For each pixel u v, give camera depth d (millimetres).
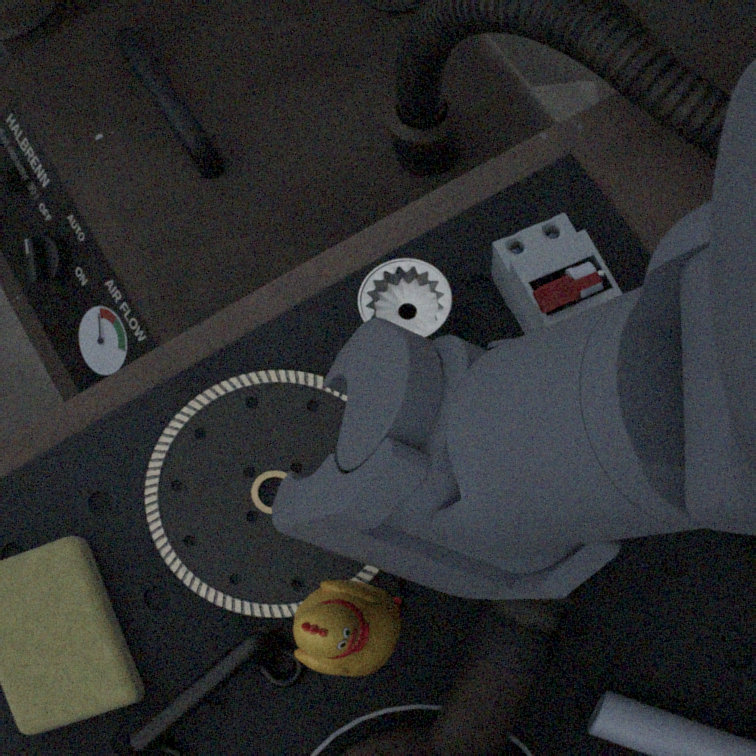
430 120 797
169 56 918
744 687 499
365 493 325
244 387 551
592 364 255
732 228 156
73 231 914
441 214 571
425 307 529
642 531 274
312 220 871
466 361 332
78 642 506
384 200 871
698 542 518
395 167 877
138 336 885
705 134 526
